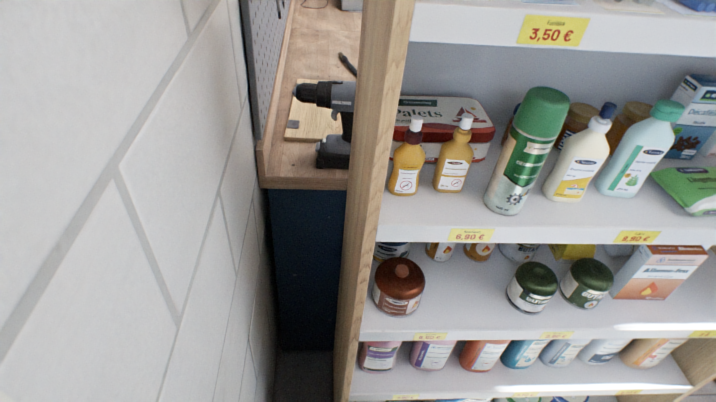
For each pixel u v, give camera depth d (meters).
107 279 0.290
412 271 0.850
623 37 0.432
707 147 0.815
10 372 0.200
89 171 0.264
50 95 0.225
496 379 1.102
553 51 0.767
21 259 0.205
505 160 0.602
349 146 0.990
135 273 0.335
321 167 1.020
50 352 0.230
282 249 1.179
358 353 1.129
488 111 0.850
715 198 0.665
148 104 0.357
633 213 0.680
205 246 0.543
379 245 0.931
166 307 0.405
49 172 0.225
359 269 0.684
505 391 1.076
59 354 0.238
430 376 1.095
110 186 0.293
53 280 0.232
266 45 0.967
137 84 0.331
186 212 0.462
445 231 0.629
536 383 1.102
